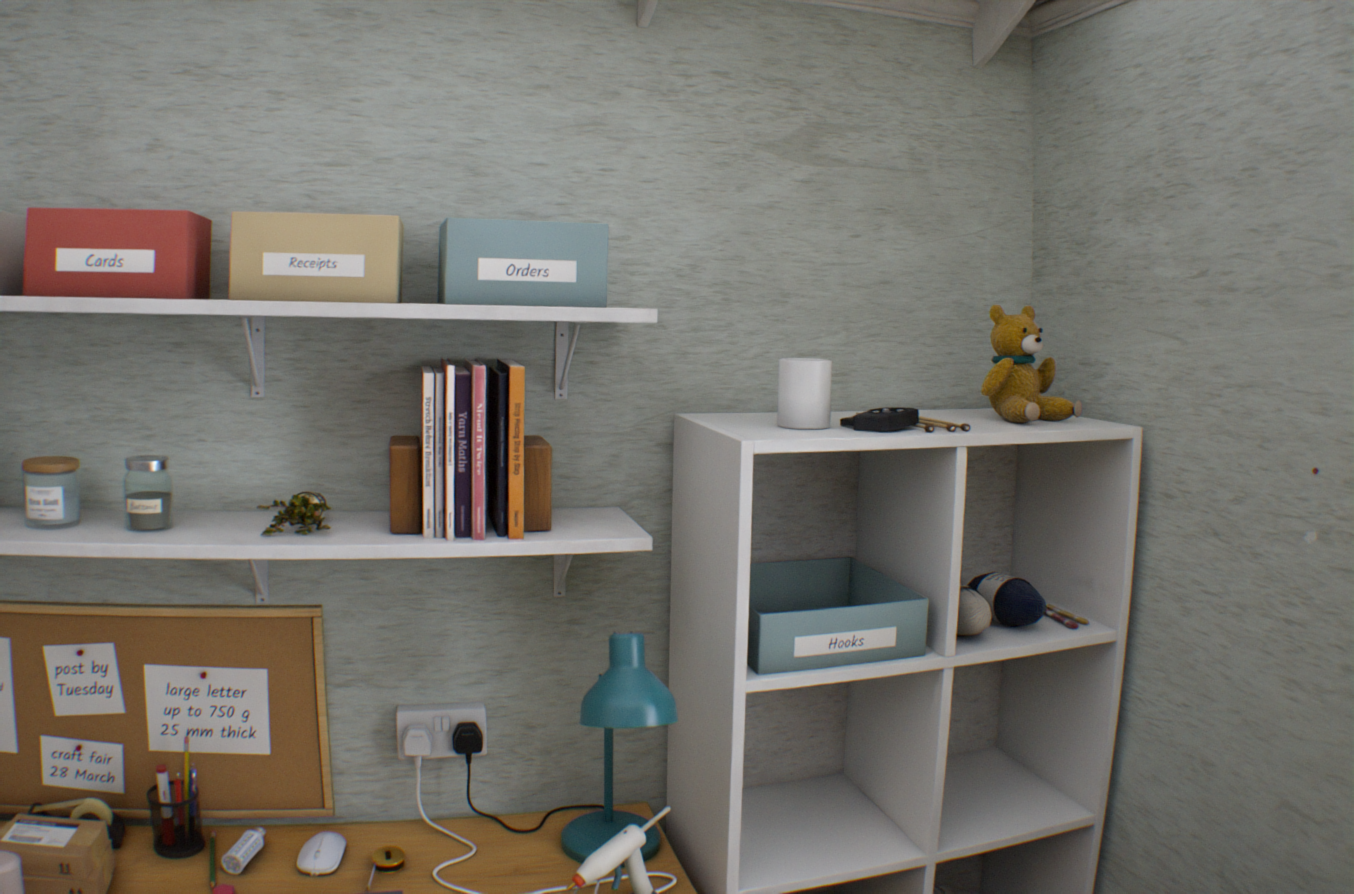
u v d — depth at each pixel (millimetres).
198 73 1414
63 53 1349
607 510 1589
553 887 1332
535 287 1373
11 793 1318
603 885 1345
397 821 1493
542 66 1573
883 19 1750
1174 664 1433
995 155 1824
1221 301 1380
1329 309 1185
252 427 1452
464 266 1342
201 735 1414
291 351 1468
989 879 1796
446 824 1498
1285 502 1246
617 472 1624
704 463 1459
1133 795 1490
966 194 1806
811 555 1692
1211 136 1396
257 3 1437
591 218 1602
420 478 1369
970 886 1819
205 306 1224
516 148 1564
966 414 1686
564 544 1372
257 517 1412
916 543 1512
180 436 1419
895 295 1766
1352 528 1132
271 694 1449
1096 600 1569
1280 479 1257
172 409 1415
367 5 1488
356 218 1297
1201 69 1411
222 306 1231
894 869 1402
